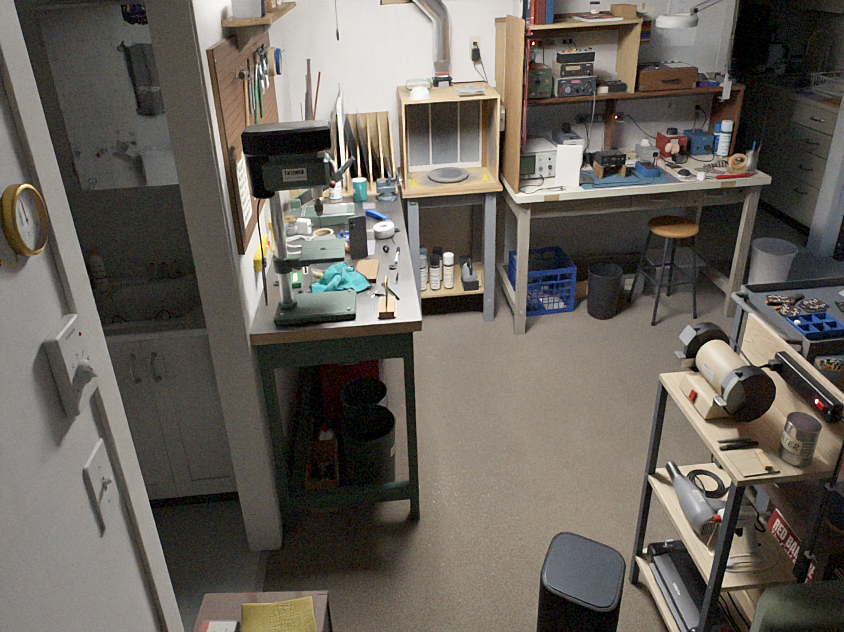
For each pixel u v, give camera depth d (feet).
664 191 11.249
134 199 8.272
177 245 8.579
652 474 6.734
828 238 14.512
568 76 11.659
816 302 7.556
